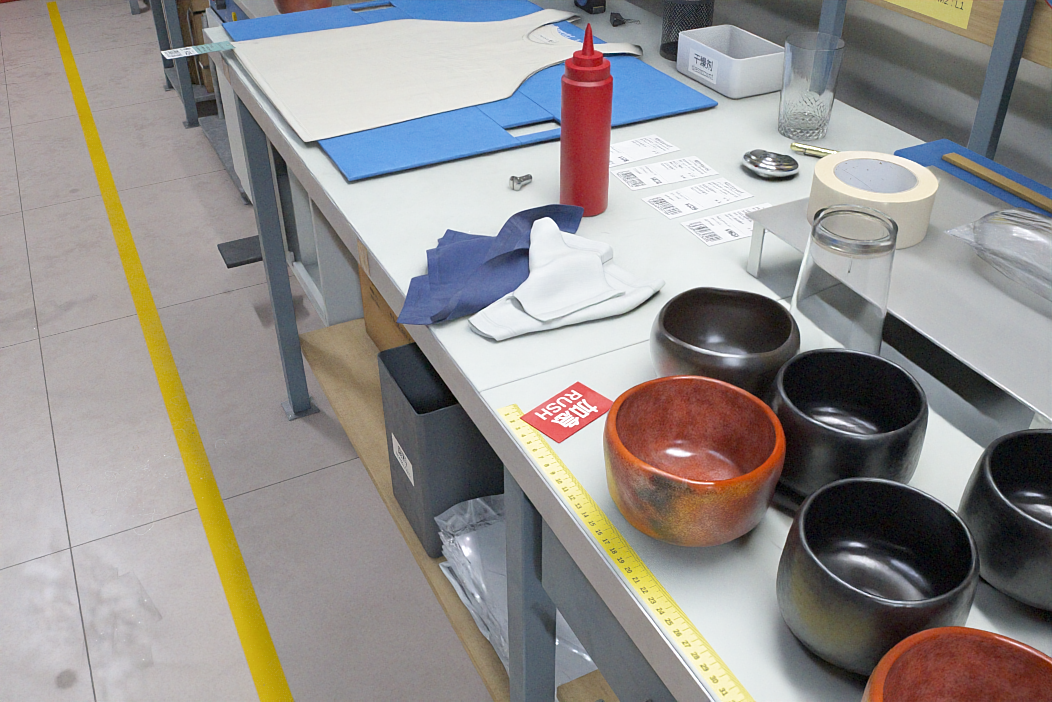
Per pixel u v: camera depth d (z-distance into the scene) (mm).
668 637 613
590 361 860
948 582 600
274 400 2197
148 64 4150
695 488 613
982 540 612
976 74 1239
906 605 527
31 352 2360
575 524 698
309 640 1647
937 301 823
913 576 622
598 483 730
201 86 3635
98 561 1794
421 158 1198
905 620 530
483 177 1175
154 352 2355
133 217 2952
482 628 1445
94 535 1850
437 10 1735
